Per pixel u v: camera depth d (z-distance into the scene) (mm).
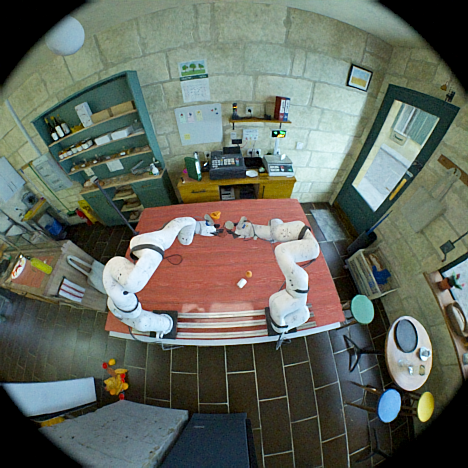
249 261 1085
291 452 666
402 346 644
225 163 1548
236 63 1026
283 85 1197
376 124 1292
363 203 1820
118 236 2320
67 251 1143
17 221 1467
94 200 1898
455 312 573
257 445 749
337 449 593
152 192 1954
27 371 808
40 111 865
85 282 1333
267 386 1113
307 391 1038
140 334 777
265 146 1807
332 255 1974
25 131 925
